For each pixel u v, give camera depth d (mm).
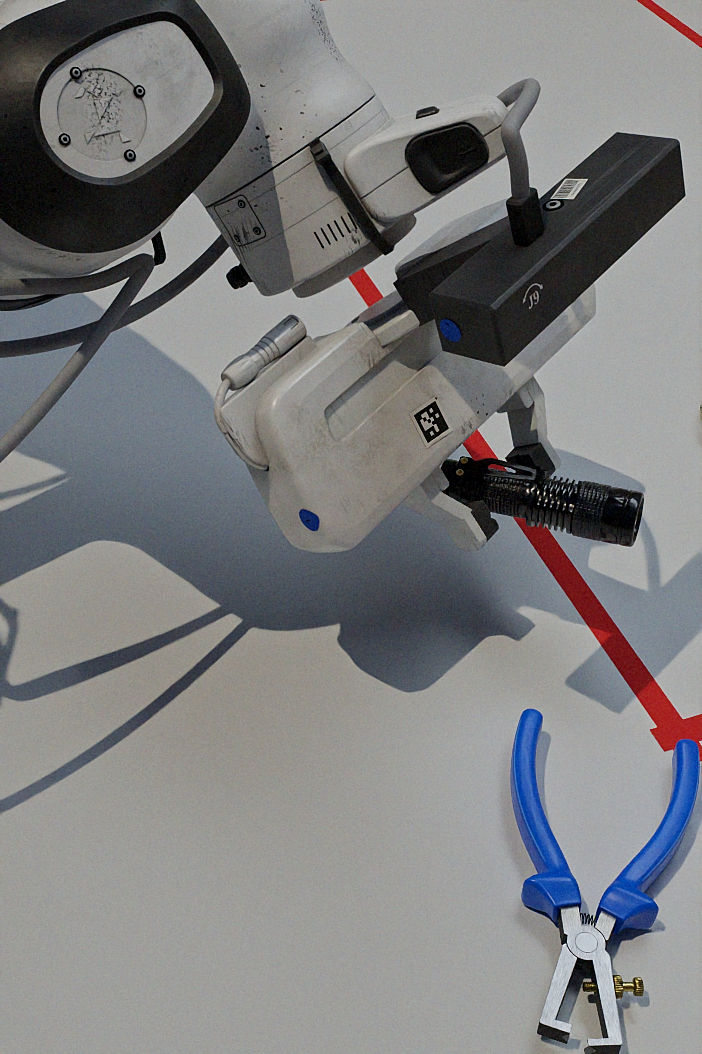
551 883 555
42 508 745
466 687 658
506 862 585
